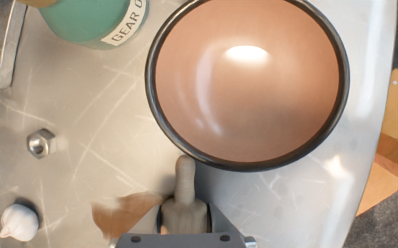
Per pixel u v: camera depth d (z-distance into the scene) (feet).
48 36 0.936
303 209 0.742
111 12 0.696
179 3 0.863
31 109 0.925
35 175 0.903
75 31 0.686
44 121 0.911
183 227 0.662
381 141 3.076
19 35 0.950
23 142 0.922
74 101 0.895
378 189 3.204
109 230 0.833
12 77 0.952
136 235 0.461
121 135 0.857
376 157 3.025
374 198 3.198
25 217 0.804
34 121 0.919
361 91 0.748
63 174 0.882
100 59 0.891
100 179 0.857
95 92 0.885
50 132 0.903
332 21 0.780
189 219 0.667
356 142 0.736
